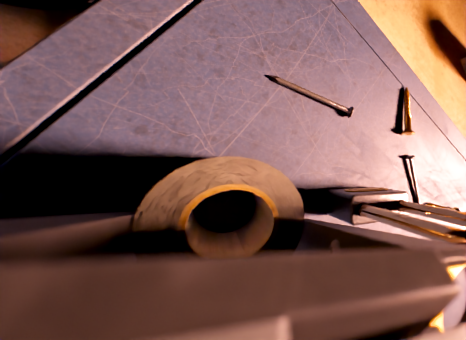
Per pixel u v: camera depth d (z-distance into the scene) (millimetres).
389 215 108
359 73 171
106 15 101
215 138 123
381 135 183
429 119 213
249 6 130
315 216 155
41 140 91
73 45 96
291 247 101
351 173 169
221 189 86
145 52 107
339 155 164
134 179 106
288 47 142
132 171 106
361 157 174
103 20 101
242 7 128
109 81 101
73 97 97
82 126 97
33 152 90
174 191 82
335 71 160
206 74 120
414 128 203
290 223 100
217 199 124
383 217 111
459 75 449
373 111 179
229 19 125
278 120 140
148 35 109
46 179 92
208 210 122
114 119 102
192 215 113
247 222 133
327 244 80
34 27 624
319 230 88
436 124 219
